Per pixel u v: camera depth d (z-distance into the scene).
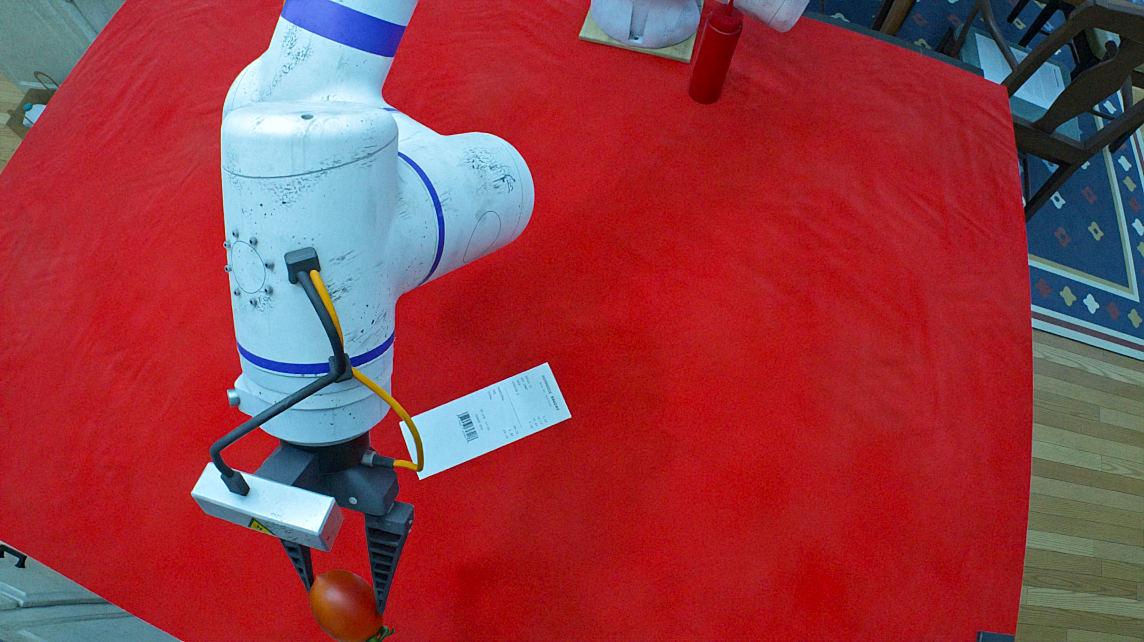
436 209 0.378
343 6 0.395
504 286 0.857
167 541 0.710
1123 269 1.894
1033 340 1.780
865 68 1.039
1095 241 1.932
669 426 0.792
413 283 0.389
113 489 0.729
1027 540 1.545
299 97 0.420
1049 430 1.669
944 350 0.841
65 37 1.546
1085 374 1.741
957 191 0.946
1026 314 0.867
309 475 0.362
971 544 0.738
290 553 0.453
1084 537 1.544
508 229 0.471
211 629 0.673
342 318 0.326
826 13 2.271
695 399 0.806
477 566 0.722
